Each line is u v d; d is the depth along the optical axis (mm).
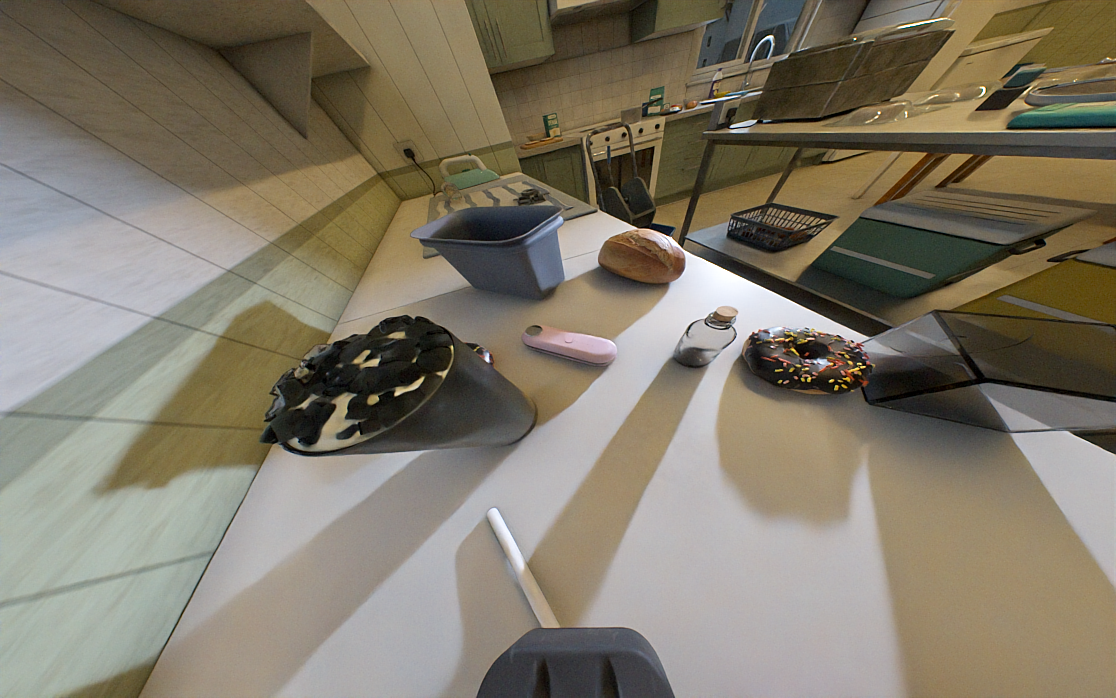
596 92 1974
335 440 80
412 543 174
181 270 266
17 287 175
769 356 204
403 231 786
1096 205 1463
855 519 145
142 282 234
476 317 365
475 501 187
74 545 149
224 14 408
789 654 116
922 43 779
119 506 168
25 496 144
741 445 183
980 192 1780
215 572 182
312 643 146
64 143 234
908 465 159
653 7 1530
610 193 1302
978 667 106
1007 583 120
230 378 257
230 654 149
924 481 152
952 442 163
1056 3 2422
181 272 265
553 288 372
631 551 152
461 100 960
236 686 139
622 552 152
